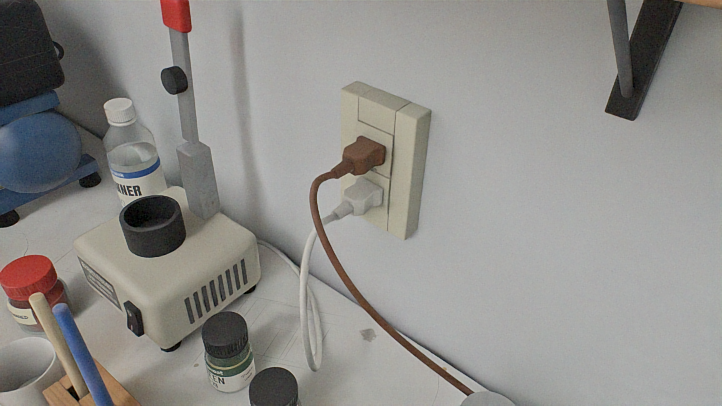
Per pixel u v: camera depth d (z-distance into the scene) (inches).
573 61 12.19
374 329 20.93
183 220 20.14
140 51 24.22
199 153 19.46
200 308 19.72
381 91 16.09
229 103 21.72
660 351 14.39
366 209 16.80
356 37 15.86
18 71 21.90
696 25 10.43
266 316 21.29
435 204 17.05
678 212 12.33
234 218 26.17
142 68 24.85
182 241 19.97
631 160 12.43
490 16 12.92
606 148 12.66
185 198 22.14
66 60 29.72
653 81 11.35
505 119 13.99
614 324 14.90
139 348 20.04
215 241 20.22
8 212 24.75
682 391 14.57
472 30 13.39
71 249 23.93
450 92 14.67
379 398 18.68
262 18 18.07
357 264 21.39
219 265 19.64
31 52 21.98
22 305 19.95
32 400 17.35
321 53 17.09
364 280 21.61
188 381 19.03
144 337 20.42
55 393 15.99
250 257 20.81
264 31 18.31
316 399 18.59
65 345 14.84
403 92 15.71
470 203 16.10
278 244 24.65
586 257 14.43
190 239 20.27
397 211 17.16
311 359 17.19
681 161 11.76
